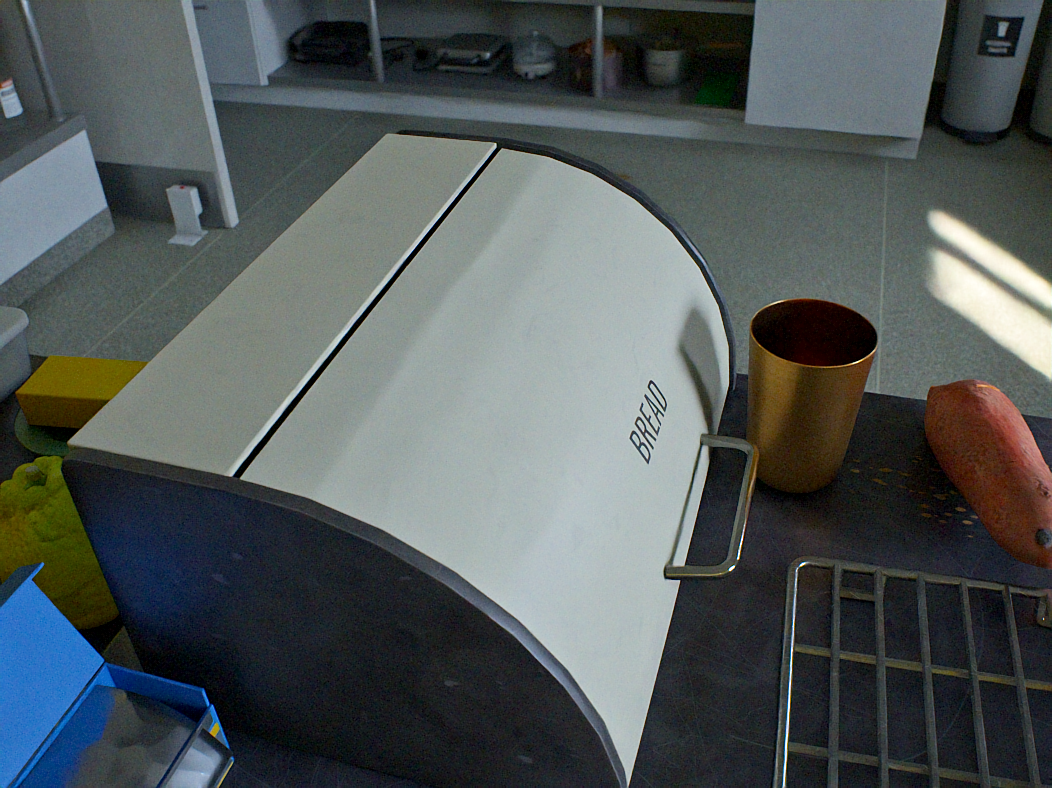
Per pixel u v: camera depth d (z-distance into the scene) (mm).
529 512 465
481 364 512
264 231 3190
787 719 508
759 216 3157
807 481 651
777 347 668
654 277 651
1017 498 583
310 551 422
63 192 2982
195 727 482
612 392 556
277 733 520
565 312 572
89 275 3003
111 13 2866
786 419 622
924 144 3572
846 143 3514
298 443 447
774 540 637
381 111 3984
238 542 433
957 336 2585
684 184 3360
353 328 707
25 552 663
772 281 2836
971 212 3139
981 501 604
